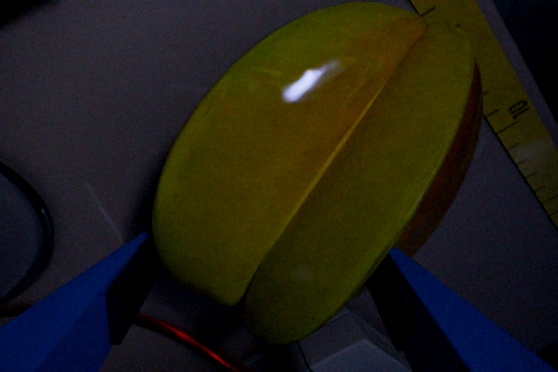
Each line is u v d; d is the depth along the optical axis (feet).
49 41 0.399
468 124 0.389
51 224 0.475
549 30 3.717
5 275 0.441
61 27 0.395
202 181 0.332
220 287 0.371
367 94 0.342
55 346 0.214
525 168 0.587
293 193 0.348
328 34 0.327
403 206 0.278
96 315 0.266
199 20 0.414
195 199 0.336
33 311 0.245
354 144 0.335
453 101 0.301
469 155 0.419
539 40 3.747
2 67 0.402
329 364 0.602
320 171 0.356
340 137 0.348
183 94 0.448
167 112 0.454
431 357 0.249
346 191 0.313
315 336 0.636
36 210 0.459
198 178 0.332
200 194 0.335
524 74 0.515
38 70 0.409
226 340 0.650
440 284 0.291
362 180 0.307
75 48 0.406
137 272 0.322
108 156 0.466
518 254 0.679
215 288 0.372
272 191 0.337
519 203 0.623
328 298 0.286
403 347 0.290
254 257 0.363
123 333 0.295
